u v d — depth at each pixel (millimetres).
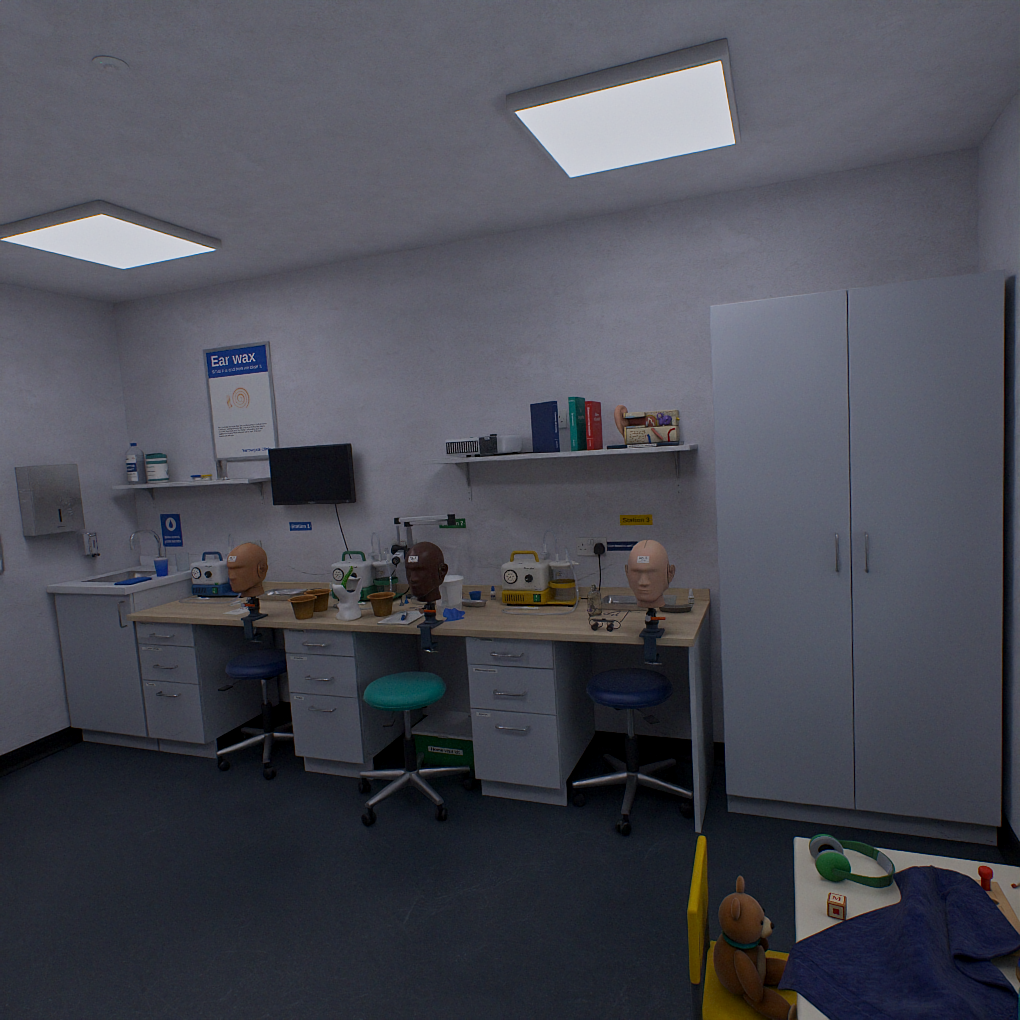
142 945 2214
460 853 2608
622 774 2880
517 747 2882
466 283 3366
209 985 2027
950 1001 1158
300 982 2017
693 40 1770
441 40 1701
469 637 2905
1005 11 1728
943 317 2280
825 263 2807
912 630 2416
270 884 2490
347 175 2489
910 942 1282
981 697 2364
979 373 2262
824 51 1861
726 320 2519
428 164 2437
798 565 2525
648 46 1784
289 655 3256
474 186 2670
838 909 1419
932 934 1301
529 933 2159
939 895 1467
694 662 2583
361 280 3569
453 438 3484
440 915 2268
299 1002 1943
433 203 2827
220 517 4077
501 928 2190
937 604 2380
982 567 2320
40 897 2499
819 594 2511
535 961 2041
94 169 2308
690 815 2742
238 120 2037
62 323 3894
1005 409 2343
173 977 2068
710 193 2914
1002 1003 1190
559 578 3366
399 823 2844
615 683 2813
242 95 1899
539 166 2516
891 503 2396
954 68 1995
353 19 1597
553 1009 1865
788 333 2451
